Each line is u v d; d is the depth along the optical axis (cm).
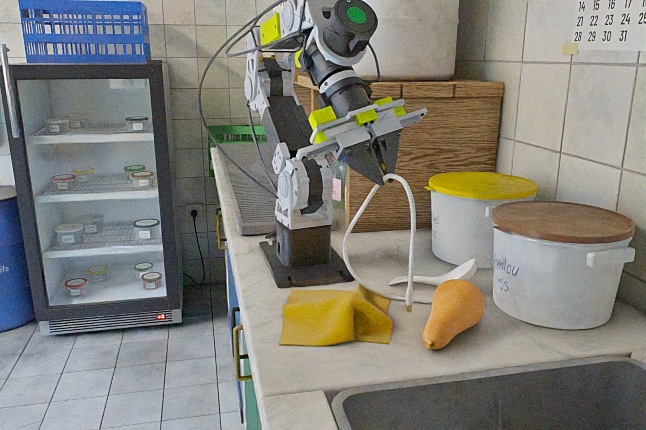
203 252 306.1
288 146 94.8
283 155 92.5
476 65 125.8
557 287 74.0
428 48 115.4
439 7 114.3
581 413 69.7
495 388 66.0
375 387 63.1
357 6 73.4
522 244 75.1
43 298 240.3
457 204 95.5
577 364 67.9
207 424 193.6
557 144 99.1
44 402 205.9
